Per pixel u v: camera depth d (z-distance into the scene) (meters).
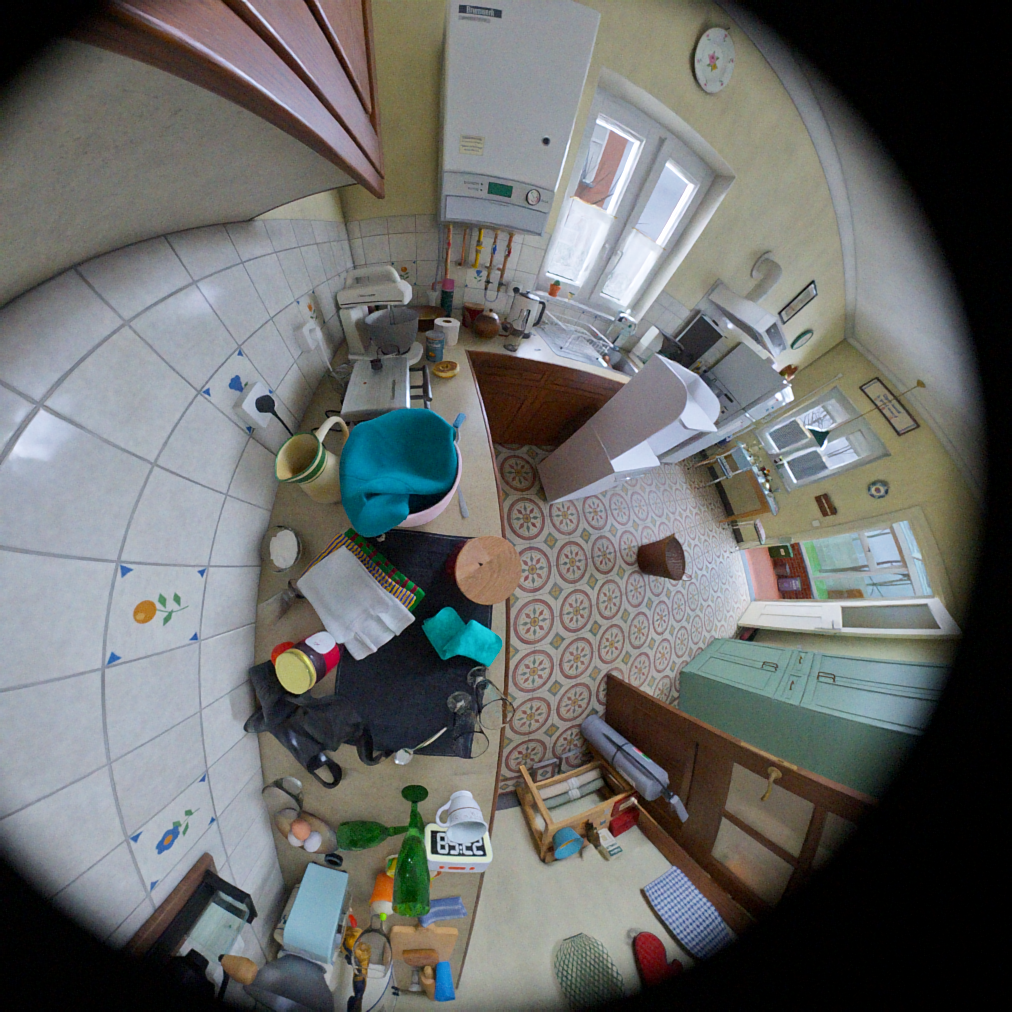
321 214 0.326
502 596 0.224
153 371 0.114
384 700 0.224
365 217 0.467
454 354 0.682
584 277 0.631
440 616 0.298
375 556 0.351
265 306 0.290
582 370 0.685
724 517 0.973
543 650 0.828
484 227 0.449
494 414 1.118
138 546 0.102
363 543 0.368
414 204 0.423
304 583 0.305
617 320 0.749
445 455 0.294
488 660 0.250
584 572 1.041
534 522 1.246
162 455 0.146
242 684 0.182
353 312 0.499
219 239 0.118
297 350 0.456
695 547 0.923
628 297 0.632
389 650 0.277
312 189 0.120
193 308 0.140
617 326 0.776
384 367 0.445
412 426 0.335
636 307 0.650
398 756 0.153
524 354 0.706
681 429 0.524
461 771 0.133
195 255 0.100
